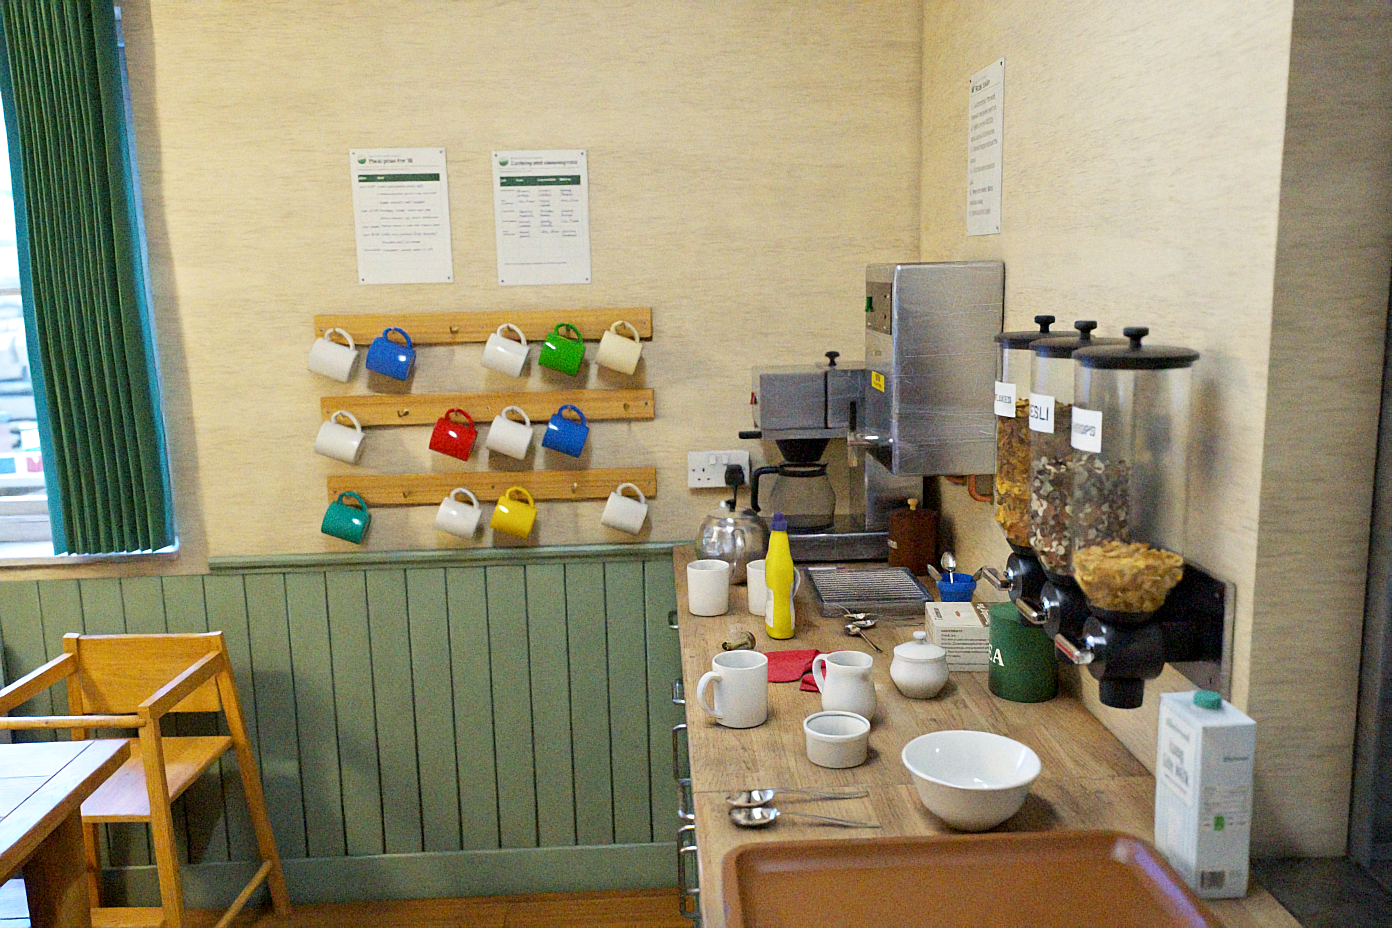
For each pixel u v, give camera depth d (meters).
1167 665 1.445
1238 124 1.236
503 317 2.665
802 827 1.371
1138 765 1.517
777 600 2.040
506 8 2.567
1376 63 1.142
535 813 2.889
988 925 1.110
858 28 2.603
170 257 2.631
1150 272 1.459
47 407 2.581
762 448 2.759
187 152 2.594
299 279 2.650
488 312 2.662
